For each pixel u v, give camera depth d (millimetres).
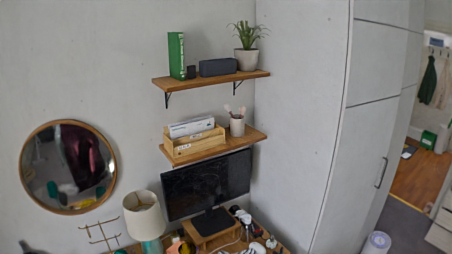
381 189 1597
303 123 1147
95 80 970
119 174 1161
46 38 798
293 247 1380
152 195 1169
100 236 1197
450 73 3193
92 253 1196
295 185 1276
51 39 811
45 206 965
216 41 1215
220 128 1230
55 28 806
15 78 769
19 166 842
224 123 1401
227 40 1245
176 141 1132
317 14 932
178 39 966
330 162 1049
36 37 772
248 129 1382
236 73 1156
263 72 1179
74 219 1087
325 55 955
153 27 1031
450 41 3044
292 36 1080
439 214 1764
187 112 1259
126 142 1134
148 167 1237
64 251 1095
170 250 1217
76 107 958
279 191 1401
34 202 945
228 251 1286
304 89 1097
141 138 1170
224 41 1238
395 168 1650
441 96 3343
